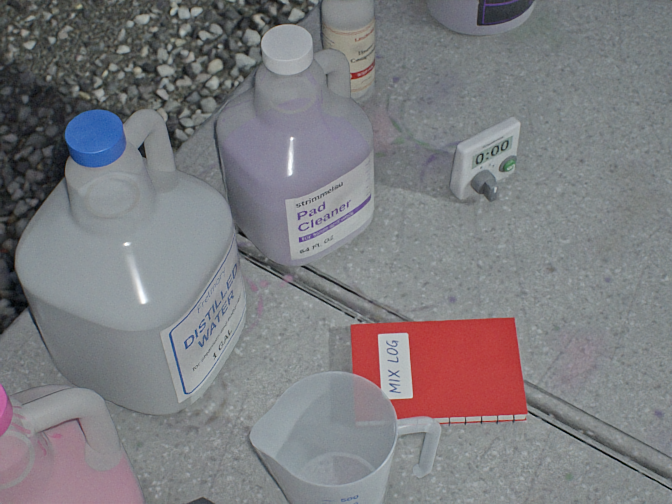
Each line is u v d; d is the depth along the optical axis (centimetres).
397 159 127.3
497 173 124.0
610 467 106.5
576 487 105.5
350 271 119.3
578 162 126.3
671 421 108.8
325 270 119.5
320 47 137.1
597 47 135.7
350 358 113.6
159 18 247.9
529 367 112.5
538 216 122.5
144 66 239.7
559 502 104.7
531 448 107.7
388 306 116.8
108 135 92.5
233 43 242.9
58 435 88.6
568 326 114.9
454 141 128.5
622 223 121.6
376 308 116.7
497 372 110.8
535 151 127.4
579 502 104.7
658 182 124.5
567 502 104.7
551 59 134.9
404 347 112.6
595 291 117.1
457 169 120.7
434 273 118.9
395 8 140.3
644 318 115.1
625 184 124.5
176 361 104.0
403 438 108.7
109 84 237.3
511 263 119.3
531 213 122.7
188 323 101.9
